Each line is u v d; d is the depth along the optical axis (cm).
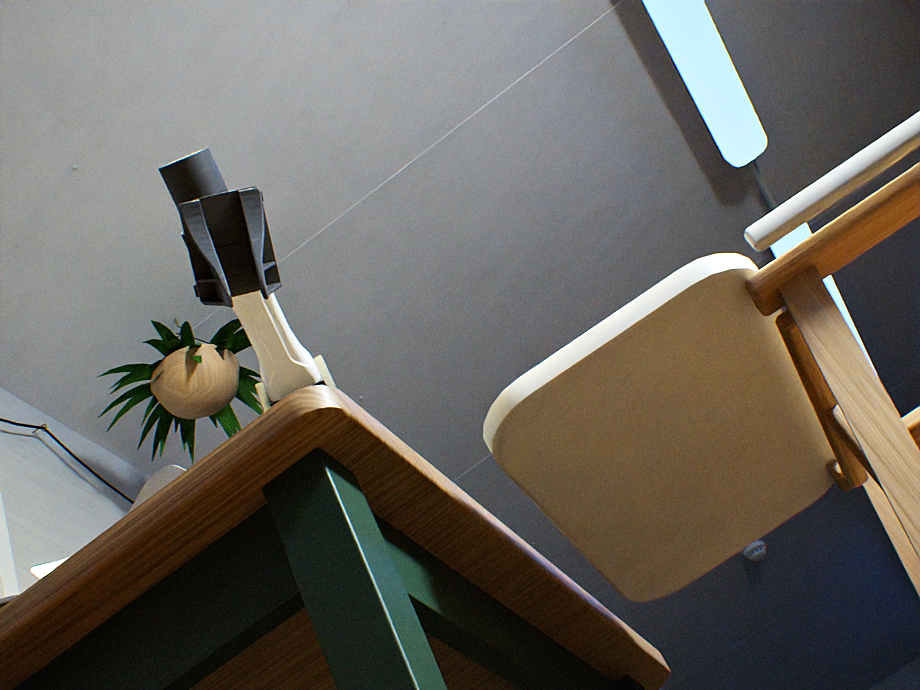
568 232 343.8
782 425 111.9
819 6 323.1
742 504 119.0
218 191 128.0
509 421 95.5
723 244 374.2
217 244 120.9
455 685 118.3
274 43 267.1
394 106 291.1
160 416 300.6
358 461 89.4
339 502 83.2
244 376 298.2
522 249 341.1
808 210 92.6
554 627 118.2
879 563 580.6
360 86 283.5
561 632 119.5
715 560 124.7
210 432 341.6
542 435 98.4
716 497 116.1
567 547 458.8
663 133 332.2
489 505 419.8
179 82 264.5
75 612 88.3
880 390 85.1
